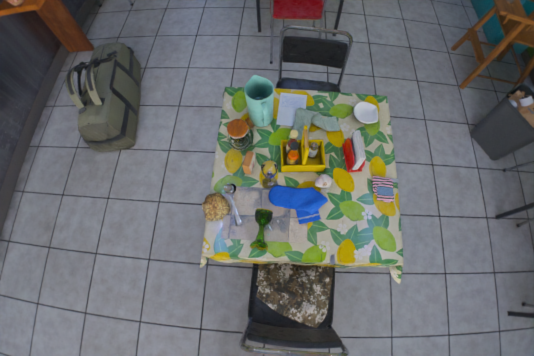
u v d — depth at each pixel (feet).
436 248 5.889
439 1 8.740
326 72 7.492
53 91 7.347
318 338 3.156
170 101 7.158
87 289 5.547
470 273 5.690
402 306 5.486
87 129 5.609
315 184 3.679
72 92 5.269
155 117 6.992
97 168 6.509
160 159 6.590
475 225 6.058
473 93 7.354
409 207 6.209
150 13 8.375
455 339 5.228
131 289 5.576
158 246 5.893
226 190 3.707
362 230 3.574
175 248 5.883
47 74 7.094
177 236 5.972
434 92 7.325
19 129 6.345
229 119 4.126
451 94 7.317
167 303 5.497
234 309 5.478
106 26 8.221
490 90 7.414
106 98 5.760
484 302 5.468
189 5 8.471
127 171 6.483
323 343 3.021
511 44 7.032
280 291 4.138
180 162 6.564
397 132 6.870
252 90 3.782
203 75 7.446
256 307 4.134
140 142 6.747
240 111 4.173
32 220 6.042
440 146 6.749
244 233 3.555
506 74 7.660
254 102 3.495
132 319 5.370
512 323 5.287
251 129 4.068
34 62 6.564
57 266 5.693
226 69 7.515
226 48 7.785
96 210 6.150
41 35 6.643
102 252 5.826
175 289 5.596
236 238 3.533
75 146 6.719
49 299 5.441
